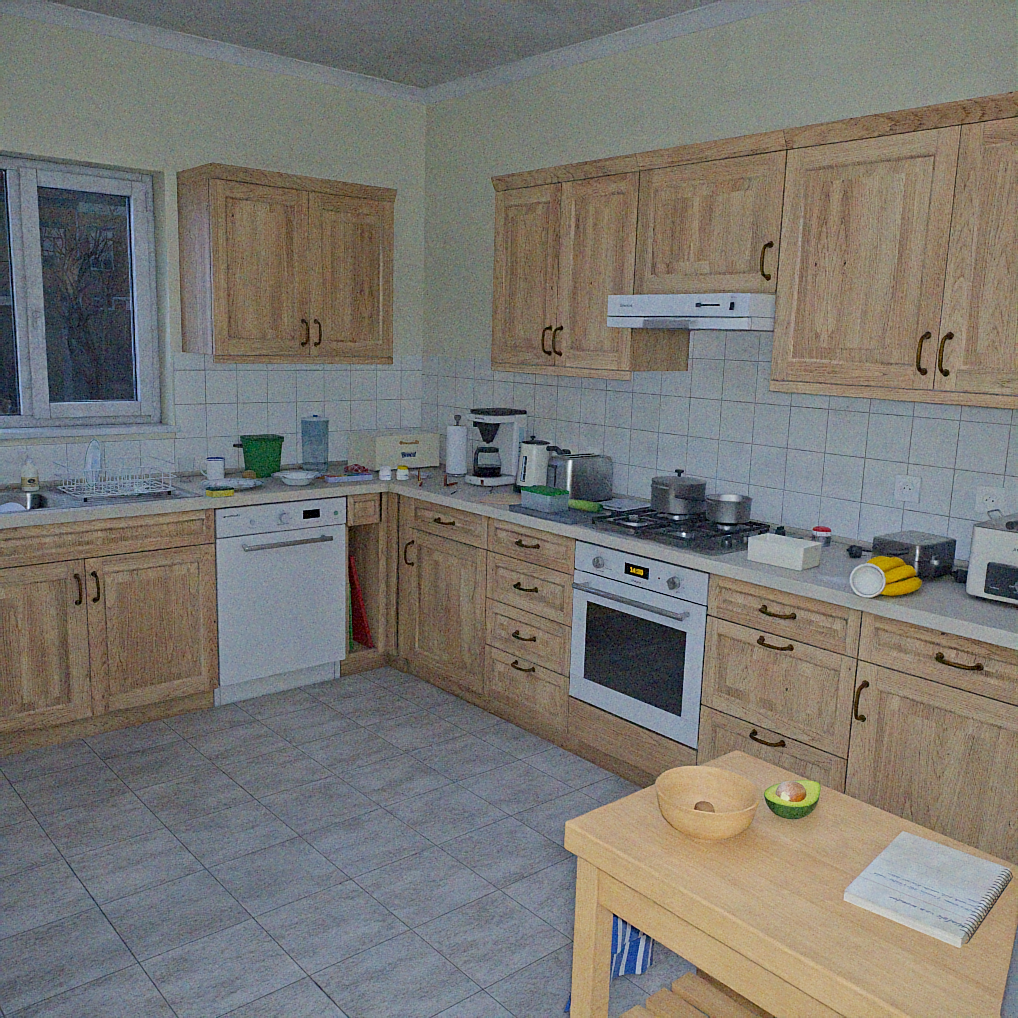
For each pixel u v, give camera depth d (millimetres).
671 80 3656
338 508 4177
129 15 3750
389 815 3157
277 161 4362
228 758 3538
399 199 4808
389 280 4449
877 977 1089
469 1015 2241
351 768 3487
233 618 3939
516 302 3938
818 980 1107
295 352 4196
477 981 2359
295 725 3851
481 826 3104
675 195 3275
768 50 3330
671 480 3530
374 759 3567
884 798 2627
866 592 2603
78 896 2658
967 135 2527
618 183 3459
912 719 2544
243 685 4082
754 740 2887
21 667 3429
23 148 3690
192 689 3869
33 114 3694
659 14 3551
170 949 2445
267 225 4023
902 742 2572
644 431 3915
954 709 2454
